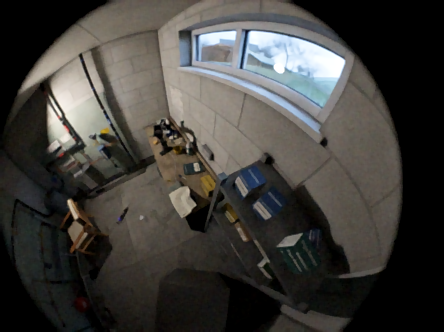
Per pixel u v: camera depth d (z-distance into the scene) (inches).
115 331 28.48
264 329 28.38
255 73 16.92
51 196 42.96
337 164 8.77
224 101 23.23
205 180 42.76
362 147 4.88
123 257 60.55
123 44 24.47
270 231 14.13
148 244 66.33
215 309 27.51
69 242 55.17
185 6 8.26
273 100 12.82
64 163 48.85
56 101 23.58
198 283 36.01
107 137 58.66
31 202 29.55
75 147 48.38
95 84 32.73
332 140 8.40
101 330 25.23
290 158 15.69
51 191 44.65
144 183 88.97
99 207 77.34
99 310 36.71
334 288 12.31
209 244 67.36
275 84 14.33
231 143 29.04
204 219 66.54
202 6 7.29
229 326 39.44
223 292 30.83
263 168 19.61
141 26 16.73
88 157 59.12
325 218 12.21
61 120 30.82
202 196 45.18
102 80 33.45
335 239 10.51
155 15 10.97
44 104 18.63
